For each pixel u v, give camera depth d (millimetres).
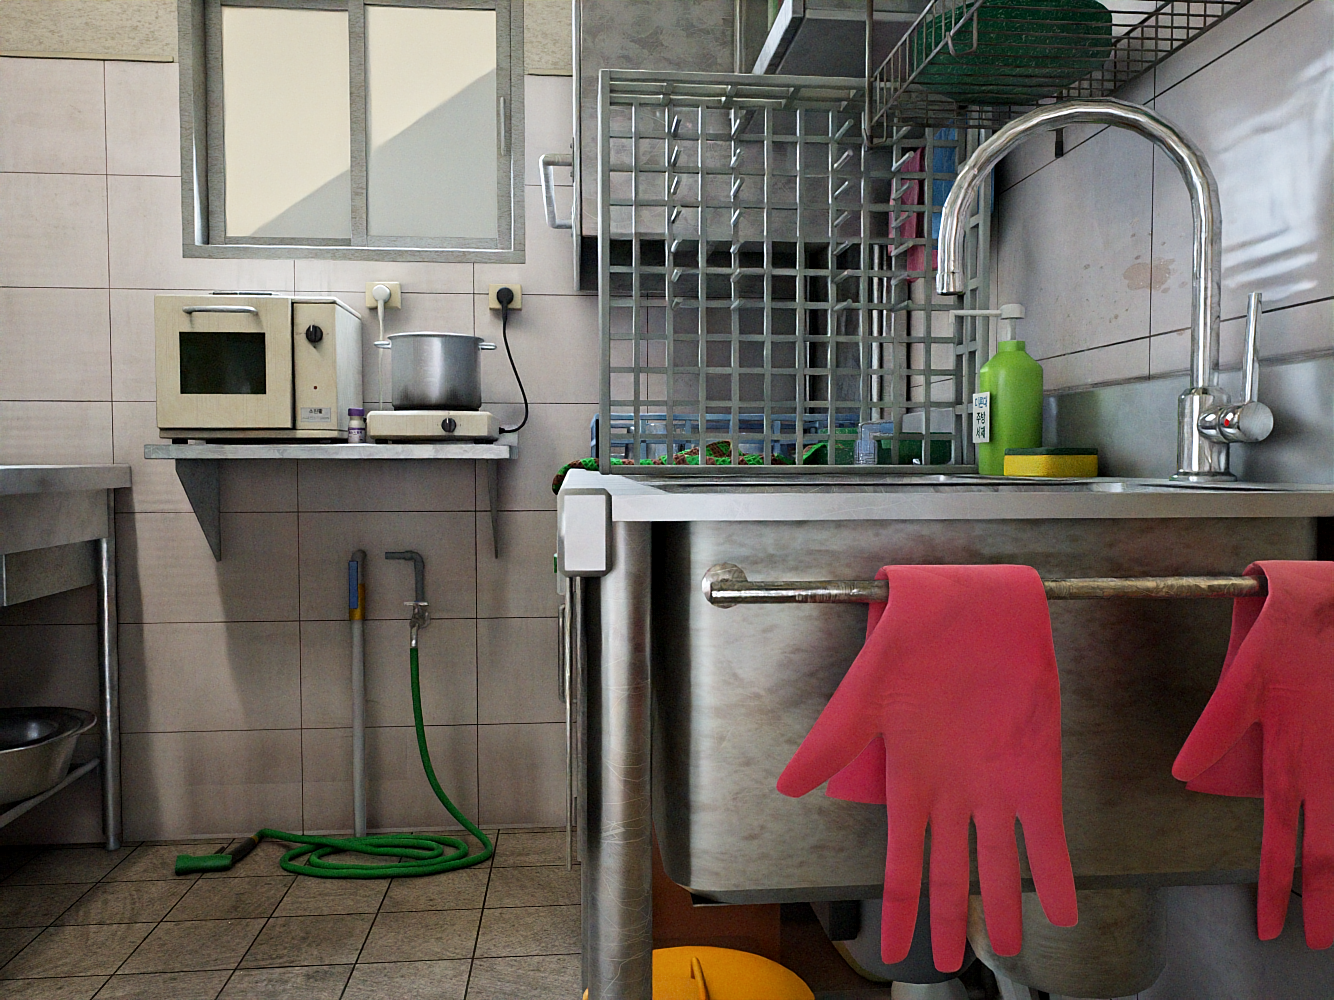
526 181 2364
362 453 2076
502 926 1916
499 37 2383
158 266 2295
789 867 611
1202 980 1007
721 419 1865
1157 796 631
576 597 1810
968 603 532
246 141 2383
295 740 2367
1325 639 553
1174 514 594
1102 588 549
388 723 2385
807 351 2399
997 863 537
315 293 2330
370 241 2376
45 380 2283
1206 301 895
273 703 2359
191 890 2077
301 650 2360
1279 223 893
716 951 1260
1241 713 544
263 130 2385
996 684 535
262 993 1676
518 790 2421
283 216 2397
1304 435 829
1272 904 552
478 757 2408
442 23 2379
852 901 1064
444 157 2392
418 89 2380
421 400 2129
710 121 1796
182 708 2340
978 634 533
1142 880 641
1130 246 1131
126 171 2281
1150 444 1051
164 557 2323
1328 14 834
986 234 1318
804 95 1332
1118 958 697
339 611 2364
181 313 2036
